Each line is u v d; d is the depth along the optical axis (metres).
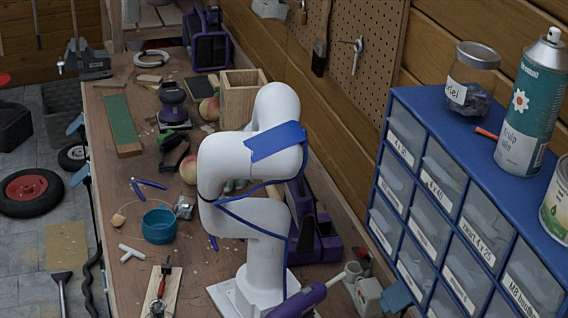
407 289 0.905
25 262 2.714
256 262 1.203
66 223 2.930
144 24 2.487
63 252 2.769
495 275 0.681
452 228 0.752
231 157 0.959
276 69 1.860
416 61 1.055
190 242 1.497
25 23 3.781
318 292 1.108
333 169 1.549
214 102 1.894
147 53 2.343
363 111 1.266
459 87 0.754
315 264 1.442
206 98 2.046
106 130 1.901
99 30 3.968
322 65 1.400
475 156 0.718
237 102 1.734
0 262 2.710
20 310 2.487
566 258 0.573
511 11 0.762
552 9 0.678
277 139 0.958
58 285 2.577
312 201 1.305
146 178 1.701
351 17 1.232
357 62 1.249
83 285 2.568
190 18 2.276
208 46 2.166
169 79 2.181
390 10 1.065
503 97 0.828
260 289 1.246
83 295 2.567
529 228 0.611
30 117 3.483
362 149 1.362
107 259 1.446
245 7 2.077
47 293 2.569
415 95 0.837
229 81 1.812
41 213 2.949
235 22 2.233
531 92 0.618
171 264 1.388
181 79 2.182
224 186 1.676
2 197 2.955
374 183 0.963
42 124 3.669
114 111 1.955
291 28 1.599
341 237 1.512
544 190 0.667
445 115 0.795
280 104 0.967
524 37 0.749
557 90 0.602
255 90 1.717
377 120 1.209
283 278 1.200
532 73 0.606
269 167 0.965
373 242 1.380
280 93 0.973
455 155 0.719
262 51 1.969
